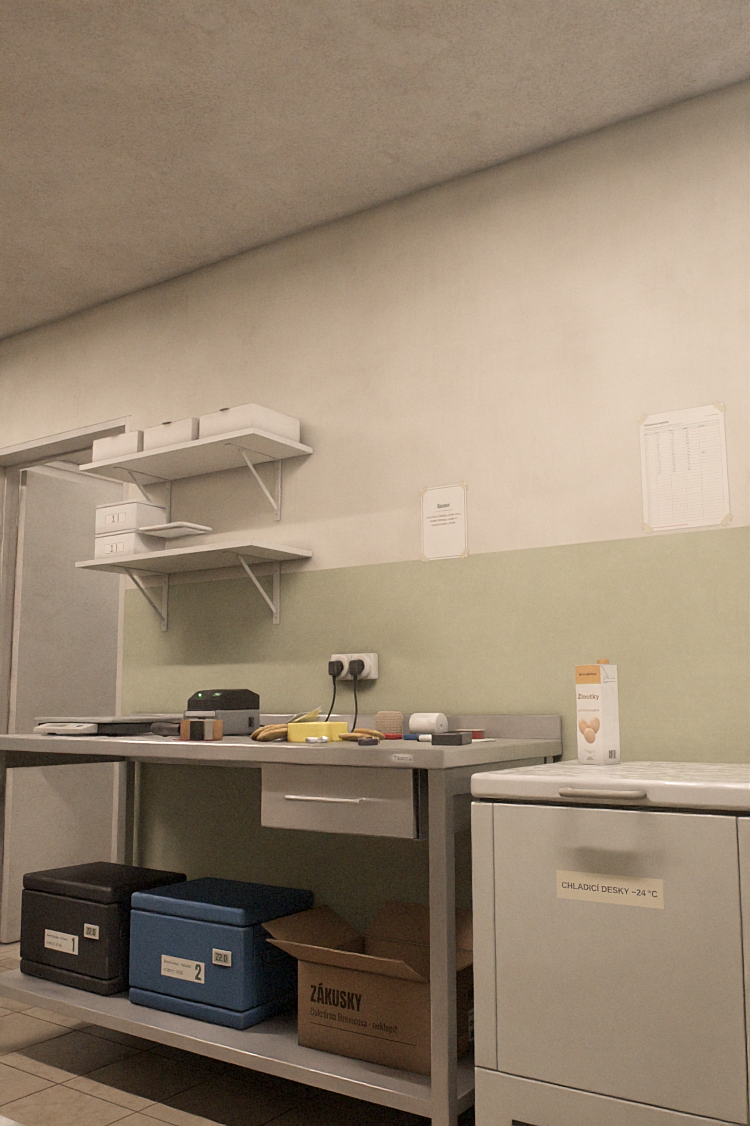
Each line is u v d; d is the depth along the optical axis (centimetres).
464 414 269.8
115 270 339.7
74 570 436.2
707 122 239.2
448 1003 188.4
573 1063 169.2
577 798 174.6
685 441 233.0
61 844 417.0
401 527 277.3
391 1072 202.7
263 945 237.6
